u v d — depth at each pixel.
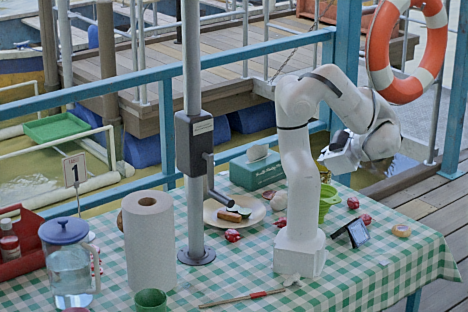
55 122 5.765
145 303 1.628
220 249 1.947
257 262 1.887
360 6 3.027
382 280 1.864
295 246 1.816
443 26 3.441
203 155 1.748
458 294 2.961
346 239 1.987
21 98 6.162
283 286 1.788
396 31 6.536
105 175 4.958
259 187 2.255
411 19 5.275
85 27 7.825
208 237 2.004
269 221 2.081
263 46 2.892
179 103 5.017
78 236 1.619
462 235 3.397
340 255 1.913
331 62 3.156
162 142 2.772
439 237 1.992
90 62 5.948
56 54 5.783
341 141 1.813
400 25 6.682
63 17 5.246
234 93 5.304
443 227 3.471
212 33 6.706
